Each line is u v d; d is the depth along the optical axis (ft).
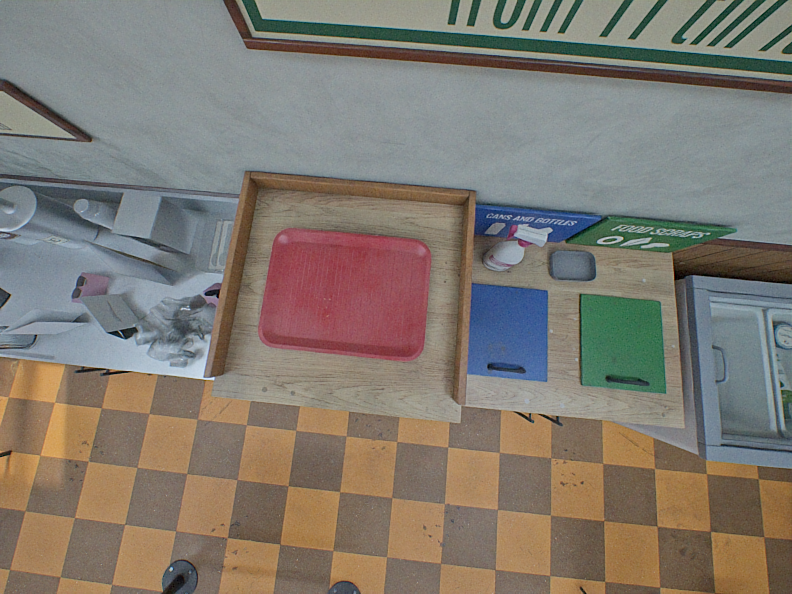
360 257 2.445
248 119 1.836
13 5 1.251
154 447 5.639
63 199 3.383
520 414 3.395
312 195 2.590
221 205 3.122
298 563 5.275
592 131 1.648
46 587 5.226
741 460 2.958
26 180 3.071
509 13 1.067
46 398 5.813
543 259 3.146
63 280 3.211
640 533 5.318
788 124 1.458
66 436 5.684
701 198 2.189
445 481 5.499
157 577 5.247
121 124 2.006
